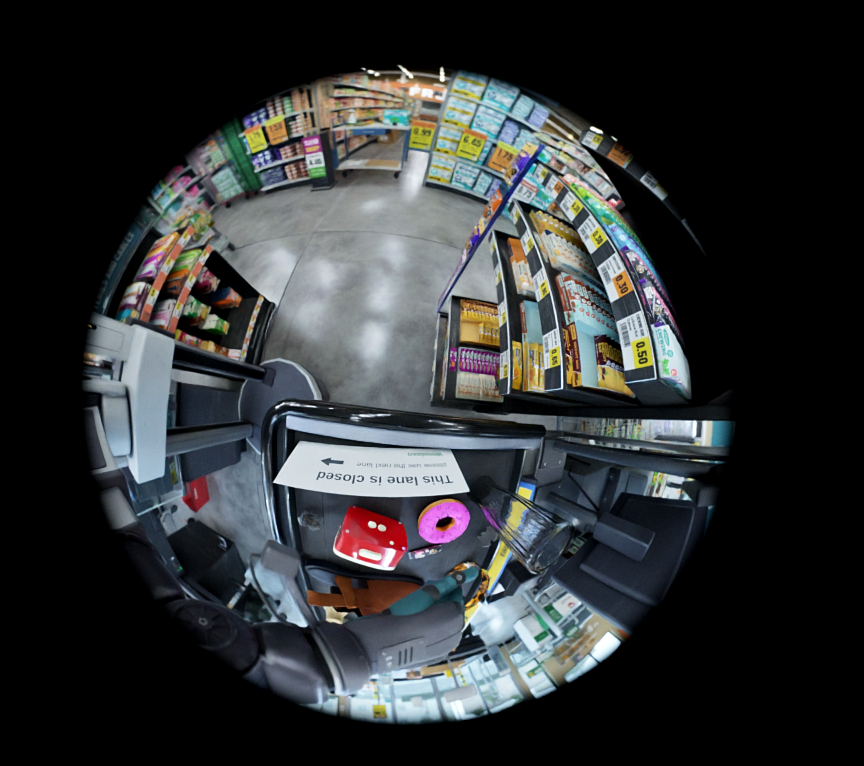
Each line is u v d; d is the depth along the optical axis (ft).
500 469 1.040
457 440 0.941
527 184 2.682
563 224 0.784
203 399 1.814
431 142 2.230
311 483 0.630
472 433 0.943
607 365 0.691
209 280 1.406
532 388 1.219
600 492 0.958
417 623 0.193
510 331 1.212
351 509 0.839
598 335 0.758
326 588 0.798
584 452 0.786
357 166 3.399
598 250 0.343
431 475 0.779
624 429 2.501
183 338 1.246
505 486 1.041
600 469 0.968
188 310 1.200
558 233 0.792
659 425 4.916
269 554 0.182
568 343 0.764
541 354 1.196
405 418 0.896
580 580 0.346
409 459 0.877
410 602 0.262
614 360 0.678
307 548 0.822
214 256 1.230
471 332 2.904
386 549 0.639
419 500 0.955
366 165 3.433
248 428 2.368
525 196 3.294
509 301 1.347
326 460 0.782
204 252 0.926
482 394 2.642
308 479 0.646
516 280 1.340
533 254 0.826
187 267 0.824
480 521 1.003
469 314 2.815
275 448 0.825
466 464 1.006
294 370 2.731
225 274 1.780
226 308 2.350
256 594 1.795
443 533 0.867
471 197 4.645
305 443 0.869
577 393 0.710
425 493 0.674
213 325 1.960
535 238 0.770
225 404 2.429
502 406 2.760
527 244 0.864
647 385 0.270
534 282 0.890
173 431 0.861
